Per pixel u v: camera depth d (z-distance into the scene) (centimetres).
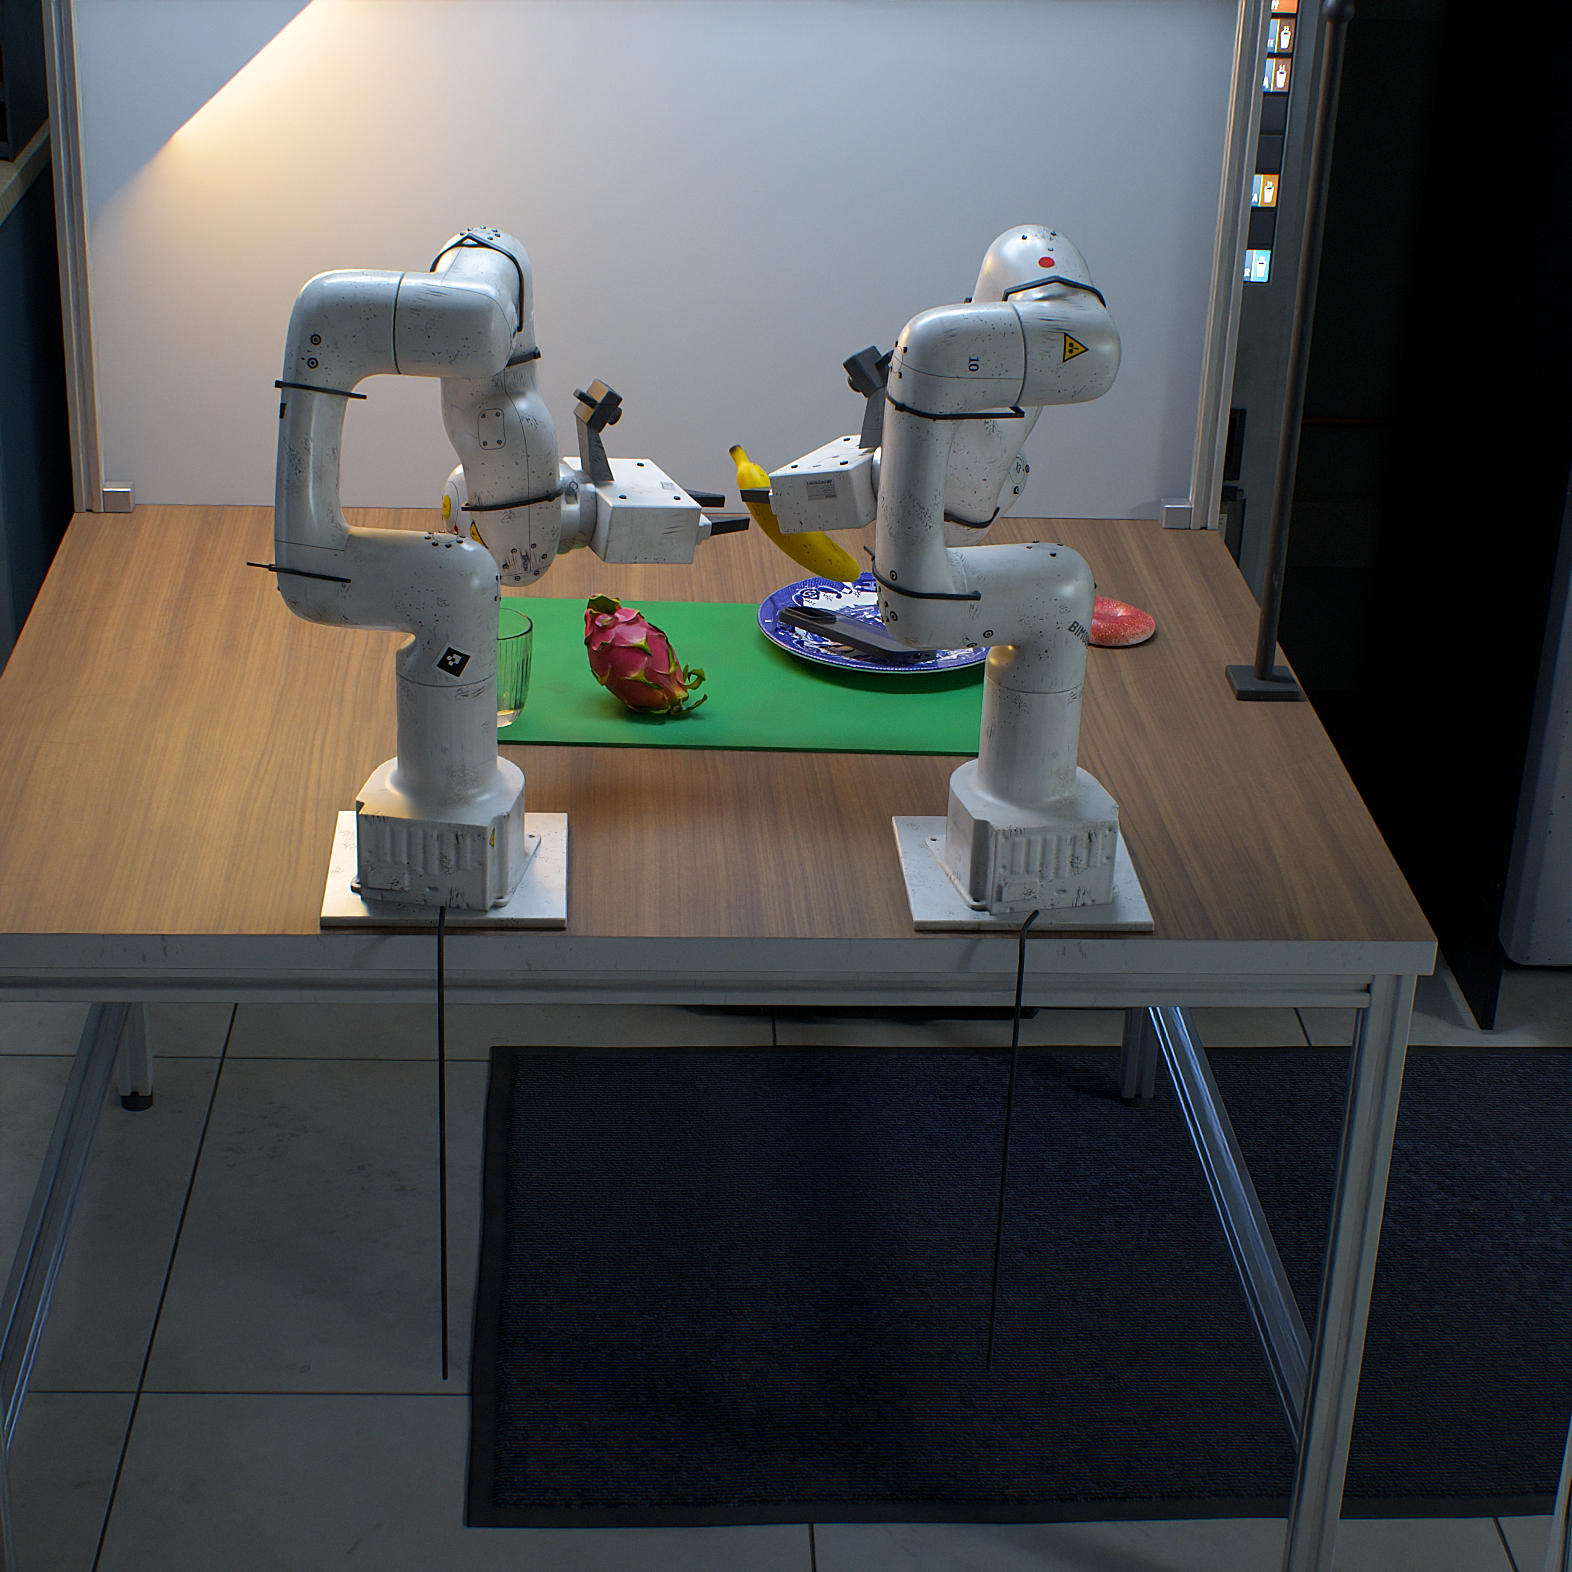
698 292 318.1
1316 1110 359.3
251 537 316.7
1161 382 325.2
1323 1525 270.0
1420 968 245.0
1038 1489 292.9
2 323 376.2
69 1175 298.2
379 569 234.2
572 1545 284.1
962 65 309.5
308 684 282.5
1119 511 331.1
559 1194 336.8
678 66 307.9
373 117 308.4
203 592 302.3
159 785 261.5
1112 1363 312.0
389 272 235.1
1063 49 309.4
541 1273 322.8
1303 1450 269.0
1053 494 329.9
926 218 316.1
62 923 238.1
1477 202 386.0
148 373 318.4
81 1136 304.8
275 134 308.5
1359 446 438.2
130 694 278.9
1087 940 242.2
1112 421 326.7
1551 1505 294.4
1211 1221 336.8
